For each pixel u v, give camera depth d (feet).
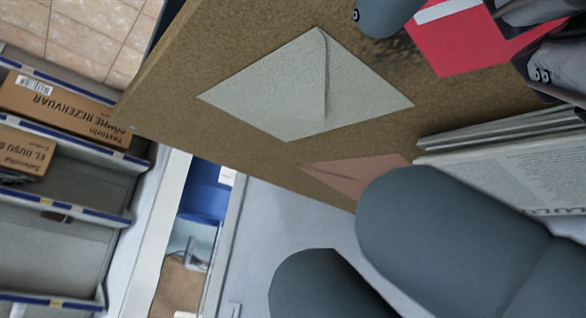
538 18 0.272
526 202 1.336
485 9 0.701
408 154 1.400
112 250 8.246
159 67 1.118
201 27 0.905
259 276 3.231
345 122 1.236
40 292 7.361
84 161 8.263
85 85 7.604
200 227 9.745
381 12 0.334
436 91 0.986
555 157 0.976
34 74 6.963
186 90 1.226
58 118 7.097
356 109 1.141
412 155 1.402
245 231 3.715
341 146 1.438
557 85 0.278
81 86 7.556
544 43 0.317
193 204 8.290
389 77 0.964
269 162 1.765
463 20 0.735
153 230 6.711
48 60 7.255
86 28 6.017
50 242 7.613
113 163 7.979
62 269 7.647
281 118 1.290
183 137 1.649
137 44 6.196
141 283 6.426
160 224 6.803
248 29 0.882
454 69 0.881
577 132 0.905
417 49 0.845
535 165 1.041
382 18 0.339
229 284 3.608
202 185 8.417
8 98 6.688
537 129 0.964
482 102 0.997
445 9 0.703
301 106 1.153
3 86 6.678
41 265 7.452
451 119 1.107
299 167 1.720
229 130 1.482
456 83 0.939
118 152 7.574
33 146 6.858
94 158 7.862
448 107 1.049
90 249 8.010
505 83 0.905
